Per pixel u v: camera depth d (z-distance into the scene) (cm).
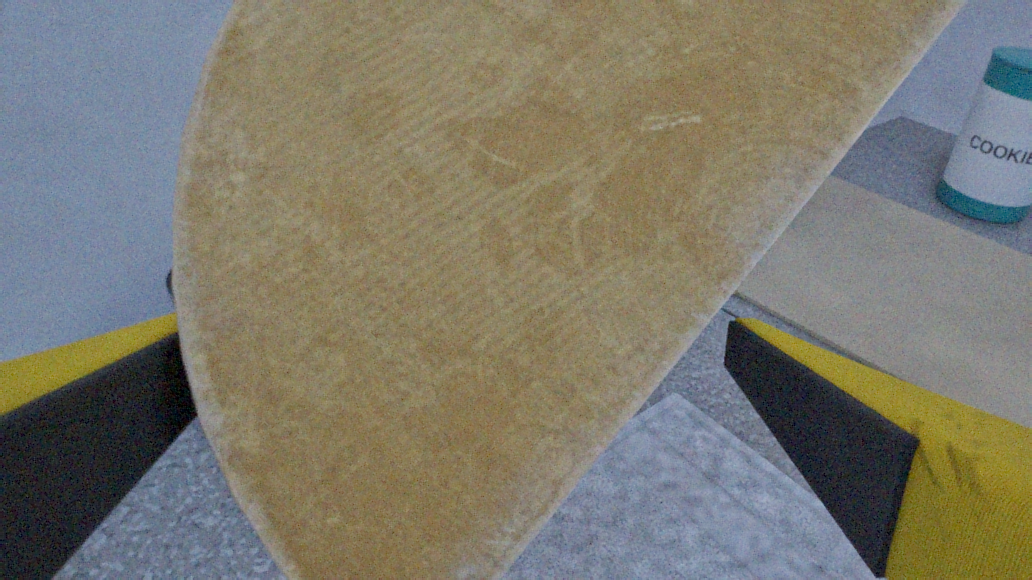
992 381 47.3
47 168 30.4
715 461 38.1
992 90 64.2
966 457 5.2
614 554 32.4
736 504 35.8
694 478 36.9
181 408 7.1
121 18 29.7
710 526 34.4
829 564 33.5
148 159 33.1
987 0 83.5
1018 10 81.8
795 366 7.9
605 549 32.6
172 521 31.3
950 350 49.7
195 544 30.6
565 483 7.2
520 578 30.8
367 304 7.0
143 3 29.9
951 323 52.6
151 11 30.3
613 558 32.2
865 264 58.5
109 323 35.6
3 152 29.1
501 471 7.1
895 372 46.7
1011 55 63.1
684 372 44.6
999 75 63.3
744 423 41.4
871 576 33.2
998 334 52.2
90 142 31.1
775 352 8.5
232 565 30.0
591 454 7.3
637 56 7.9
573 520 33.7
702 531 34.1
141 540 30.4
